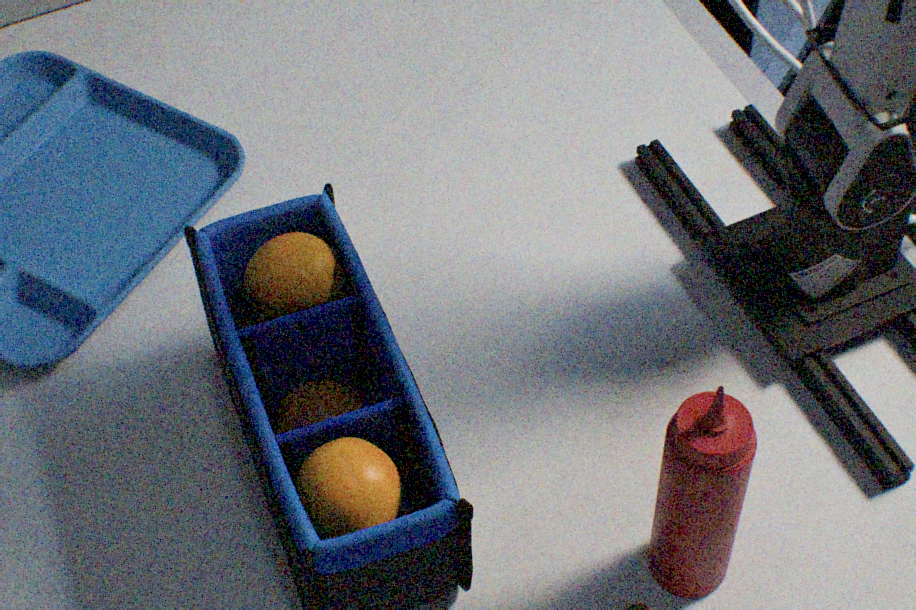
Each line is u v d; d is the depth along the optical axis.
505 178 1.246
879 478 1.058
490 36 1.351
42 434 1.103
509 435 1.093
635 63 1.325
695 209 1.194
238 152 1.242
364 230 1.215
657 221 1.214
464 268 1.189
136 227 1.220
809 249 1.087
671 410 1.103
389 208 1.229
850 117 0.994
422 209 1.227
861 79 0.970
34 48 1.355
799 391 1.110
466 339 1.146
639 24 1.356
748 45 2.155
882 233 1.095
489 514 1.054
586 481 1.068
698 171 1.246
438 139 1.275
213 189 1.243
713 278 1.177
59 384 1.130
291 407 1.031
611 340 1.143
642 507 1.054
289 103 1.305
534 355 1.136
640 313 1.158
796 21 2.565
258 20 1.371
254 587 1.024
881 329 1.143
